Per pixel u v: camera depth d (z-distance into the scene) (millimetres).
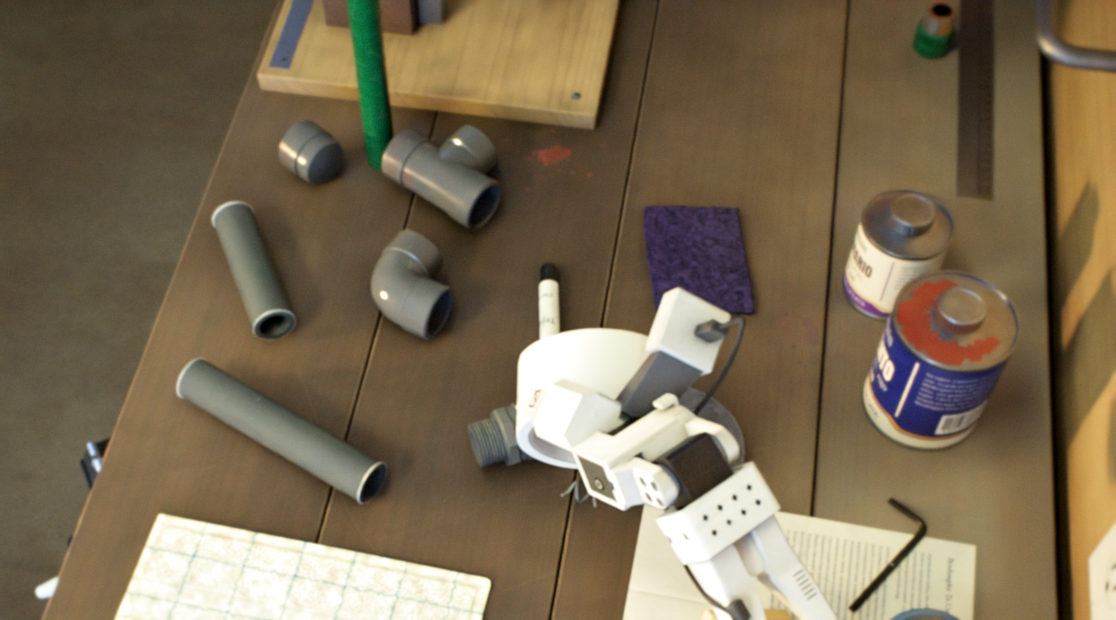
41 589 1953
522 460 1026
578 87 1222
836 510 1022
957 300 971
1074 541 1002
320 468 1011
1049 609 981
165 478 1036
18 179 2376
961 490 1031
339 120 1226
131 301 2240
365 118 1148
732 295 1117
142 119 2449
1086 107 1135
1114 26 1089
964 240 1155
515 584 991
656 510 1021
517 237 1157
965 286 998
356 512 1021
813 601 742
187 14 2588
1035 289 1129
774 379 1083
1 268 2275
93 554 1003
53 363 2177
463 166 1142
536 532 1012
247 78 2502
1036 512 1021
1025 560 1001
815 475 1043
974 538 1010
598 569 997
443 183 1136
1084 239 1086
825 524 1015
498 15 1269
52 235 2312
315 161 1155
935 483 1034
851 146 1210
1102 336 1007
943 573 994
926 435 1031
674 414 757
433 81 1225
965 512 1021
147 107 2464
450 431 1058
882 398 1031
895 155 1205
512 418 1012
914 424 1024
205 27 2570
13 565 1994
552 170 1195
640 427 759
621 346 854
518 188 1185
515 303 1121
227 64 2520
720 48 1273
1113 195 1029
